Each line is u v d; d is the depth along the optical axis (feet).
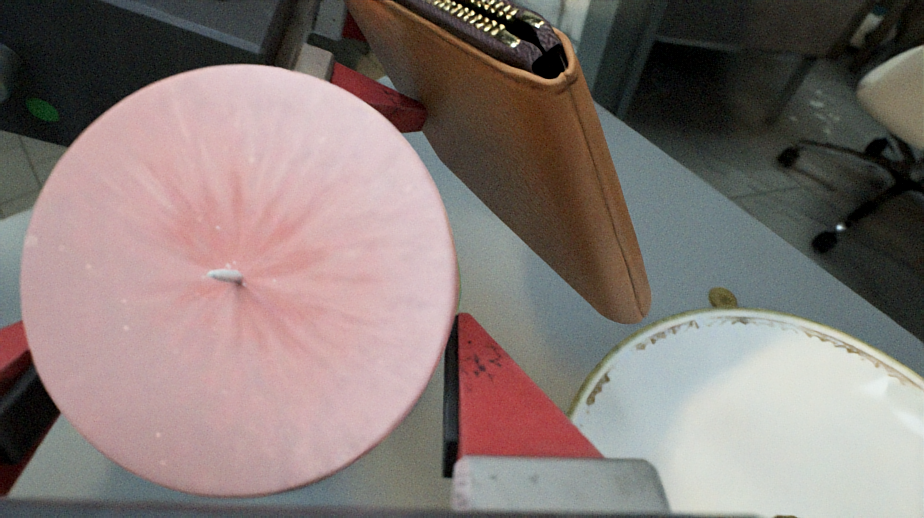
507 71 0.319
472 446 0.220
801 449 0.911
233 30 0.426
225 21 0.428
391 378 0.250
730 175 5.814
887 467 0.896
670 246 1.564
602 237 0.429
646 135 6.127
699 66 7.125
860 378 0.955
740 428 0.926
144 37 0.416
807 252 5.202
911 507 0.859
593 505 0.190
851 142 6.358
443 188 1.639
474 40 0.338
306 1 0.597
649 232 1.592
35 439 0.254
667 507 0.193
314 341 0.250
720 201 1.698
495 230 1.551
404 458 1.138
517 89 0.324
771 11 5.284
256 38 0.433
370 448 0.249
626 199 1.670
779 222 5.427
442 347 0.253
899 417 0.924
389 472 1.118
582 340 1.348
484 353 0.282
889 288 5.001
